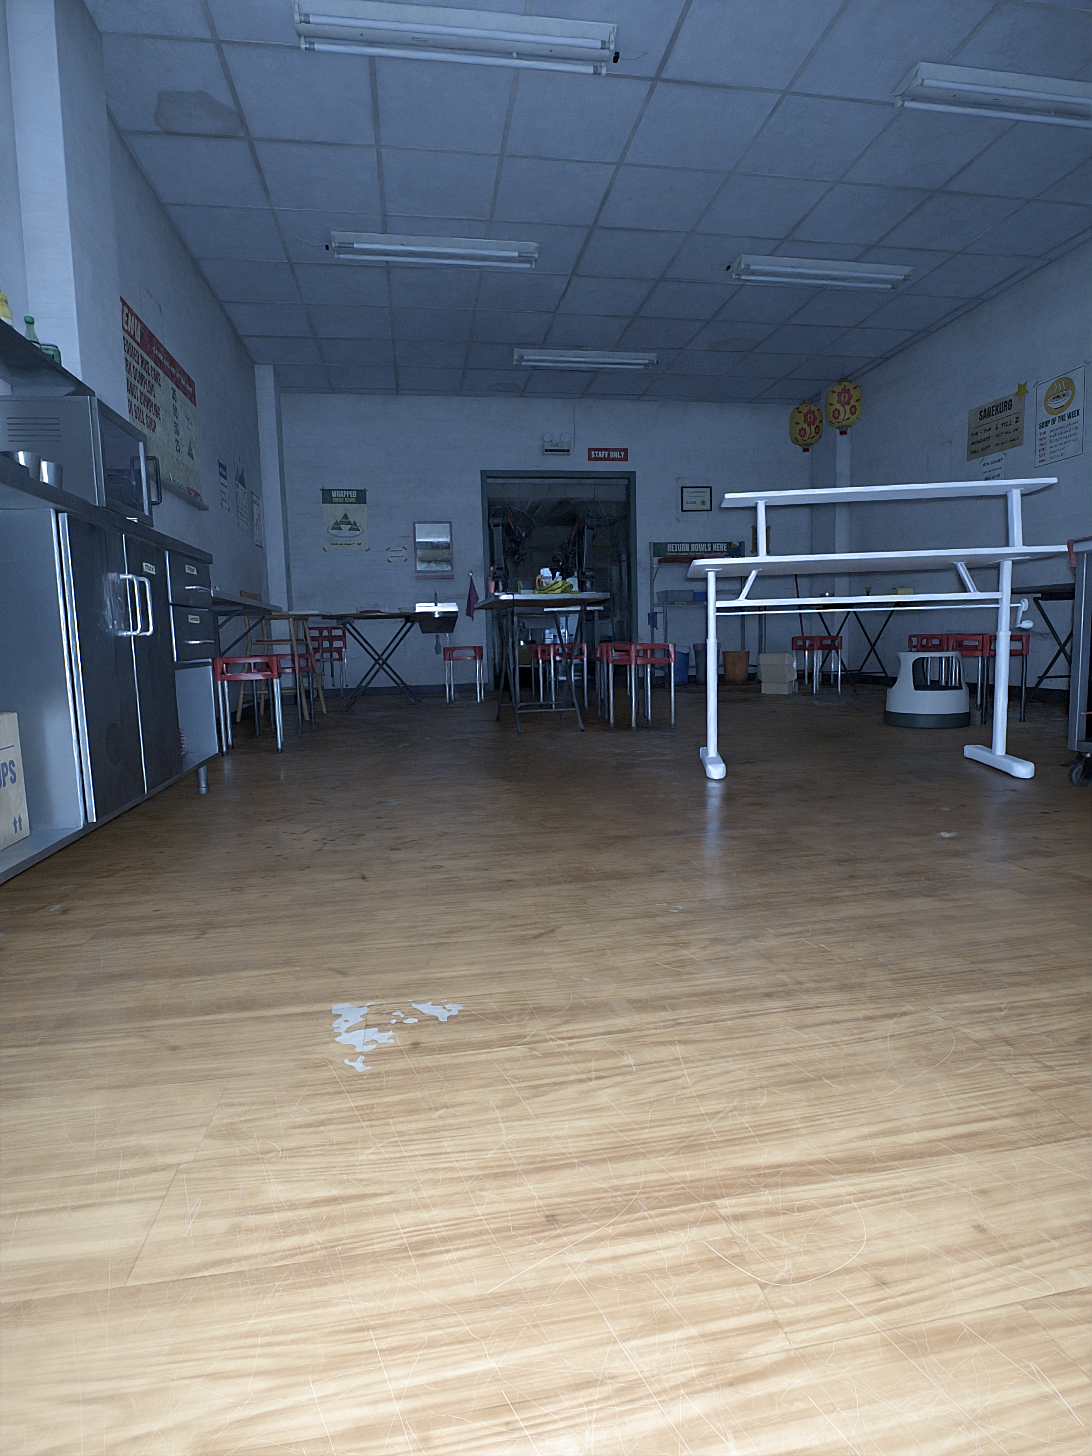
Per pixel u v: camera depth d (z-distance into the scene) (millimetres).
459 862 1778
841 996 1070
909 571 6549
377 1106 846
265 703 6196
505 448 7523
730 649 8141
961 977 1115
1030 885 1500
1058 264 4868
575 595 3909
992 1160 727
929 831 1925
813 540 8107
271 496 6513
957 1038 949
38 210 2516
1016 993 1060
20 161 2491
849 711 4823
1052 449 5002
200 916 1464
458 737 4084
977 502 5709
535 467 7592
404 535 7454
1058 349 4910
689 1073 894
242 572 5610
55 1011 1088
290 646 6687
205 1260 635
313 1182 727
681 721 4535
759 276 4932
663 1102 839
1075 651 2375
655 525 7858
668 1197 695
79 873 1768
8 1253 645
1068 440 4874
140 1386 524
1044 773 2628
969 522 5804
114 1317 580
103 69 2875
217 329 5152
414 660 7603
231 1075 915
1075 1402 492
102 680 1724
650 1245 640
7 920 1466
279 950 1291
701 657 7745
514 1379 524
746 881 1582
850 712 4763
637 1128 796
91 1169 751
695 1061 919
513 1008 1065
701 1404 503
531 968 1194
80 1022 1054
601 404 7631
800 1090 853
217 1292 602
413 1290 601
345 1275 617
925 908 1396
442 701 6564
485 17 2837
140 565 1998
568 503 13232
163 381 3901
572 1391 515
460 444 7447
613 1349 545
